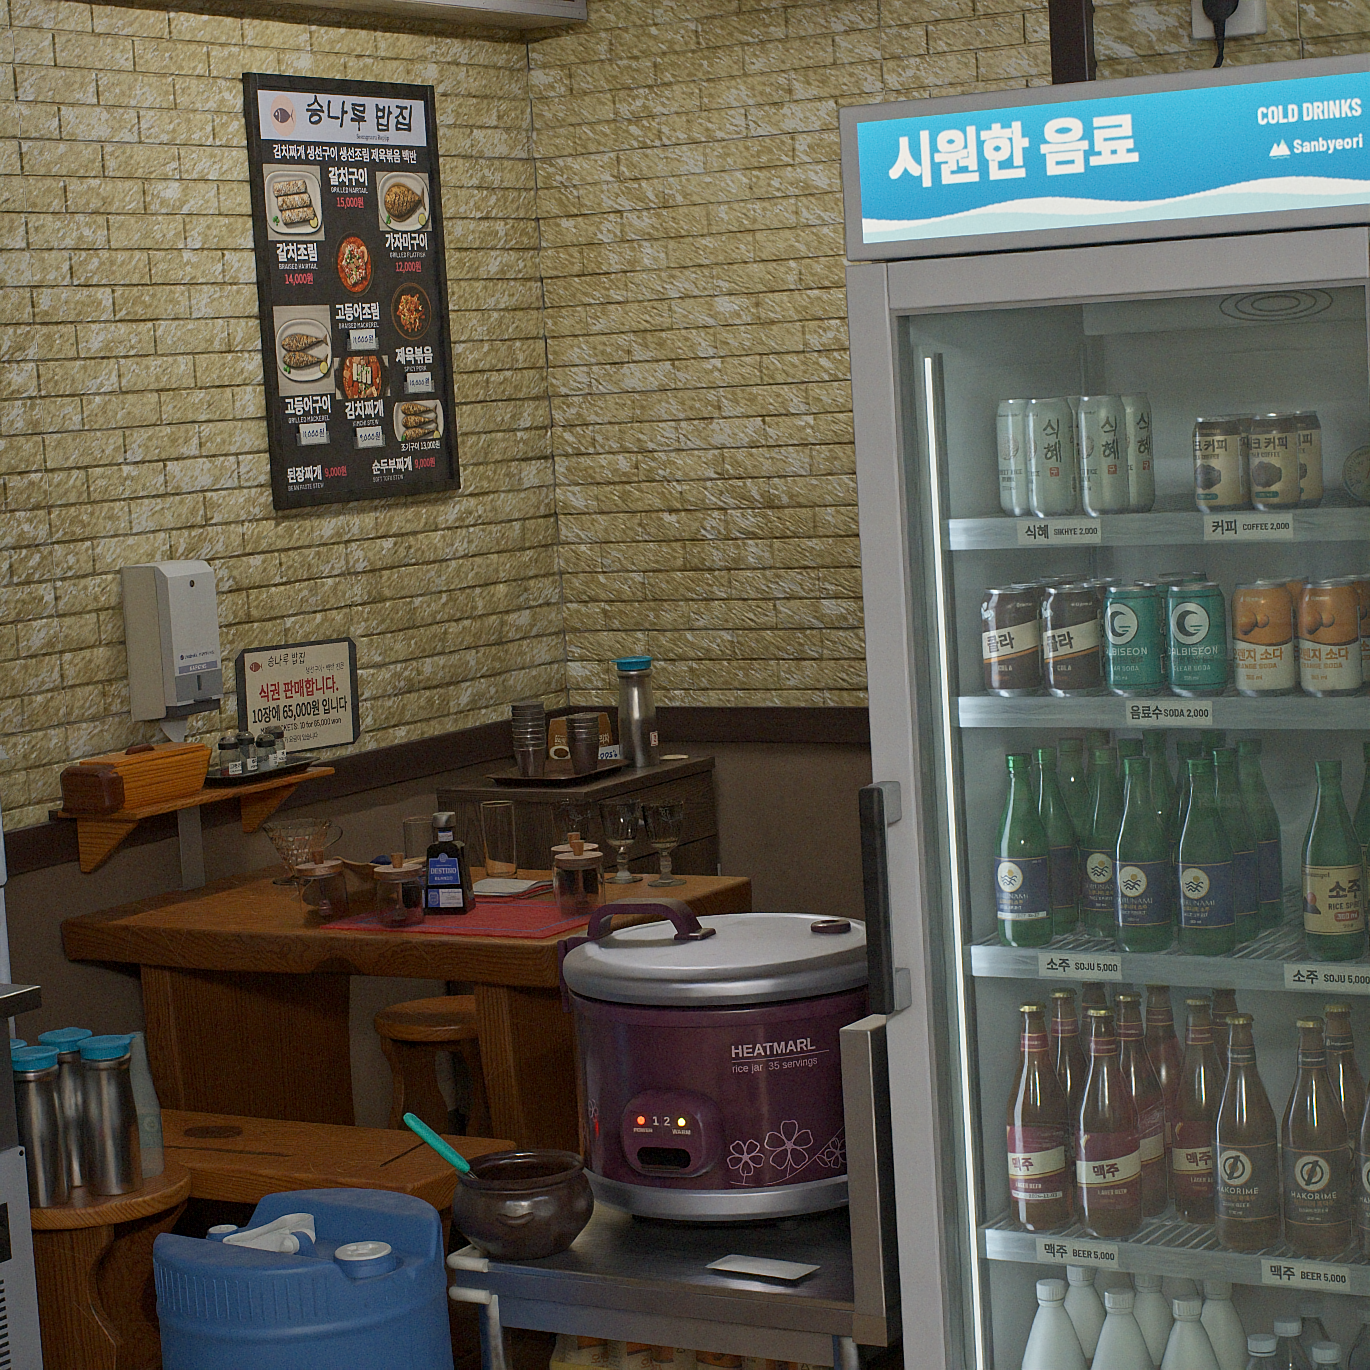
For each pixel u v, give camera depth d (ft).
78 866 19.807
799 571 23.369
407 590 22.750
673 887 19.356
